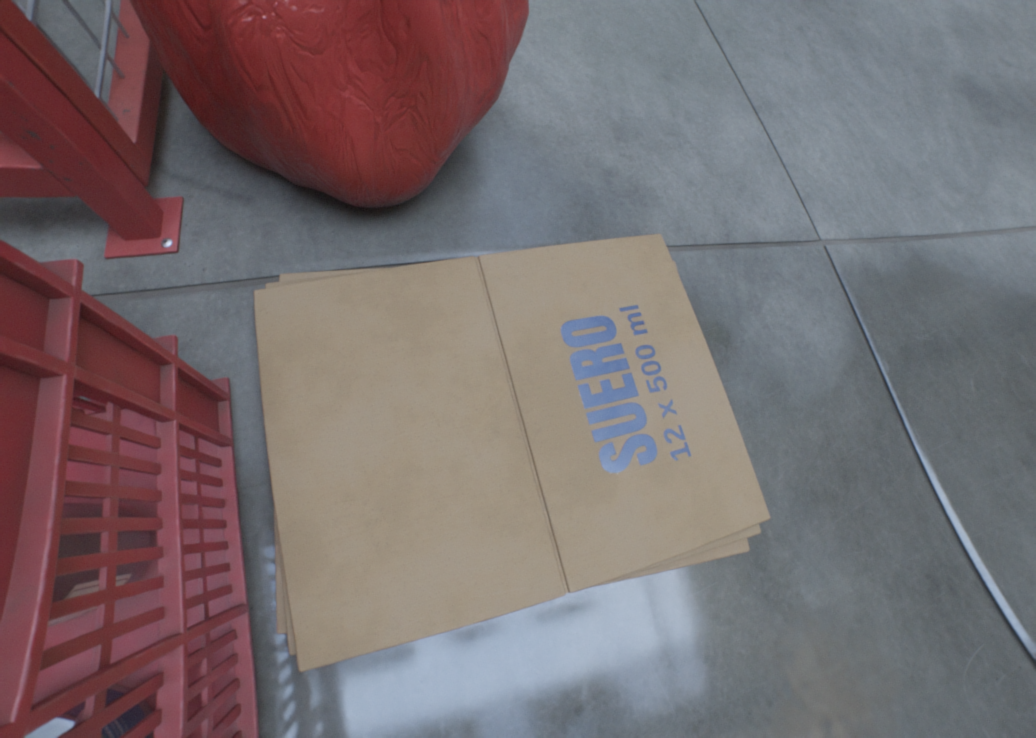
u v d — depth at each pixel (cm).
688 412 37.1
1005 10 81.0
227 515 29.9
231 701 26.5
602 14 60.3
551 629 32.6
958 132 65.9
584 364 37.0
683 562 34.3
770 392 42.9
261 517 31.9
